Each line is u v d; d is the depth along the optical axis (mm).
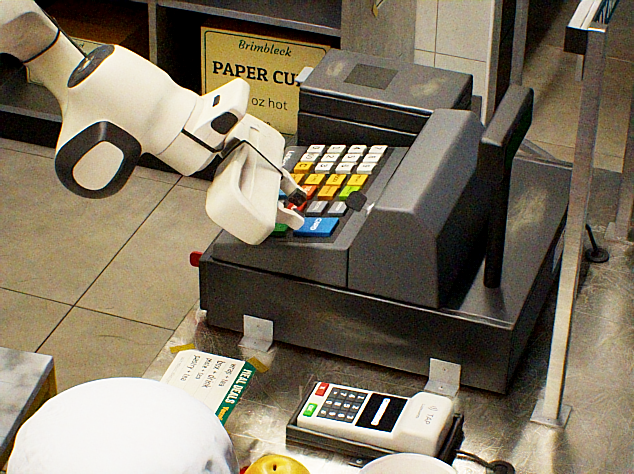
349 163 2221
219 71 4090
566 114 4532
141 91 1904
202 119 1931
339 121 2278
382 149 2240
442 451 1950
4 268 3867
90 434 1596
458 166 2097
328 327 2110
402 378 2100
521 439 2004
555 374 1995
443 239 2019
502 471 1953
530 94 1998
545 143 4396
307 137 2309
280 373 2104
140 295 3788
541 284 2157
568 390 2084
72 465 1568
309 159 2253
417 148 2110
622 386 2092
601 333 2185
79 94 1905
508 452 1983
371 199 2138
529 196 2266
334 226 2083
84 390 1671
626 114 4541
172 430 1609
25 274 3848
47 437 1604
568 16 5048
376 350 2102
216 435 1644
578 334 2183
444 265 2038
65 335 3656
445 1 4289
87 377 3534
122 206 4099
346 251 2044
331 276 2071
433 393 2076
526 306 2074
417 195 2008
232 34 4023
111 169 1935
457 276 2104
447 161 2082
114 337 3654
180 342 2153
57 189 4160
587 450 1987
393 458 1155
